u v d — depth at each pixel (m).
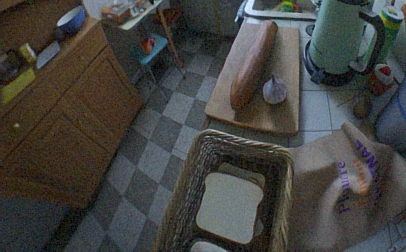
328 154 0.217
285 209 0.110
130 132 0.726
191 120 0.982
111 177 0.354
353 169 0.176
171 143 0.783
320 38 0.367
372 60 0.271
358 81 0.364
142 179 0.468
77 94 0.355
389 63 0.396
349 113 0.292
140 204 0.319
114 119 0.590
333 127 0.270
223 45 1.761
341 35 0.324
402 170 0.118
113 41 0.940
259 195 0.143
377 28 0.254
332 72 0.361
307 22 0.612
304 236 0.089
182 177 0.132
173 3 1.812
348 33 0.318
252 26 0.559
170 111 1.008
